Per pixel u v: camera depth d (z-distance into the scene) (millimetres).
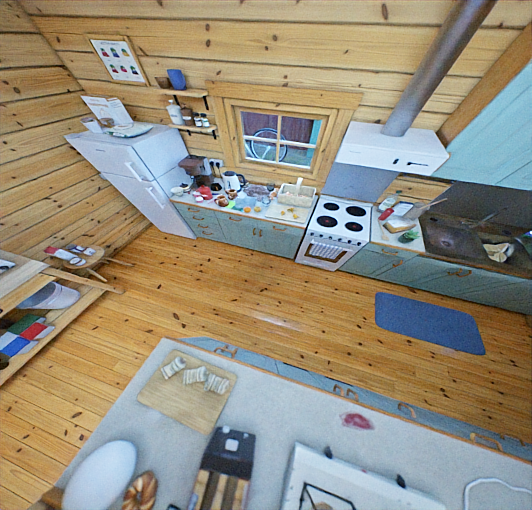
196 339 1214
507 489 617
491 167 924
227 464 532
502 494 610
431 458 659
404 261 1519
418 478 627
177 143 1554
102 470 541
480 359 1585
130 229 2308
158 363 825
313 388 781
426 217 1583
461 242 1519
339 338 1665
